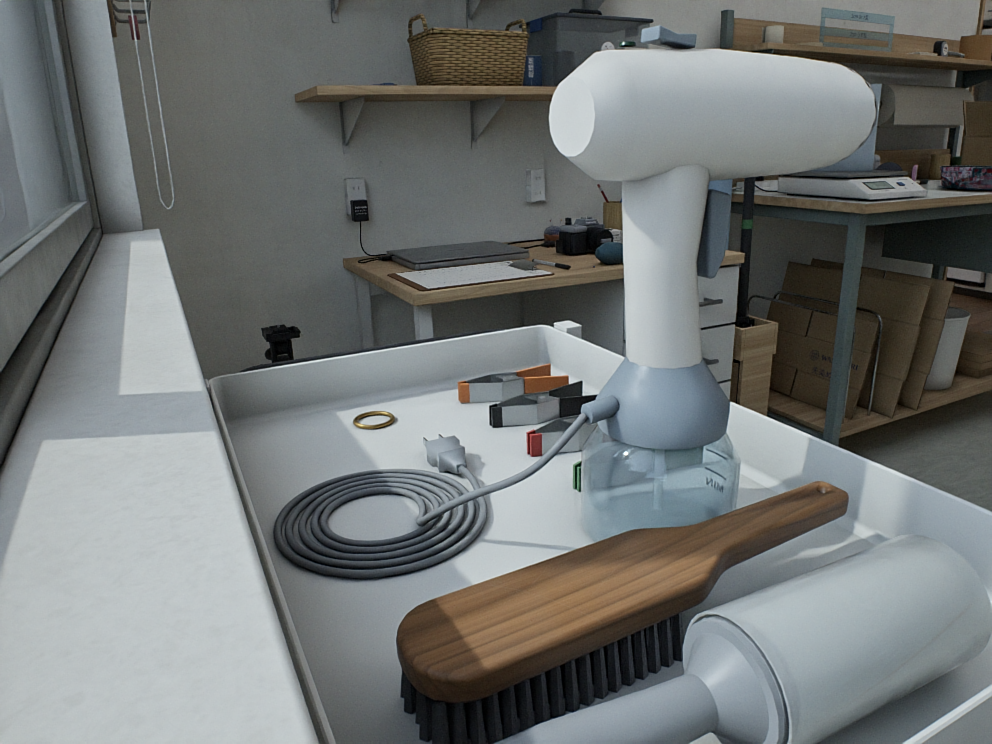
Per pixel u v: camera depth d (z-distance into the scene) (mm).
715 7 2221
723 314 1822
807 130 342
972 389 2453
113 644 159
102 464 253
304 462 526
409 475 491
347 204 1841
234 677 148
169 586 181
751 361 1955
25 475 246
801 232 2669
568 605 289
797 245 2677
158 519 214
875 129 2026
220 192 1710
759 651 243
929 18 2691
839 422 2098
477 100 1909
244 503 387
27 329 417
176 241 1693
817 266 2505
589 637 277
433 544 409
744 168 354
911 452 2323
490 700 267
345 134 1797
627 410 375
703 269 382
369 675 311
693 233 353
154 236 960
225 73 1643
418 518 429
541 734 225
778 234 2615
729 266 1793
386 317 1995
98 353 397
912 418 2600
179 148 1642
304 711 140
